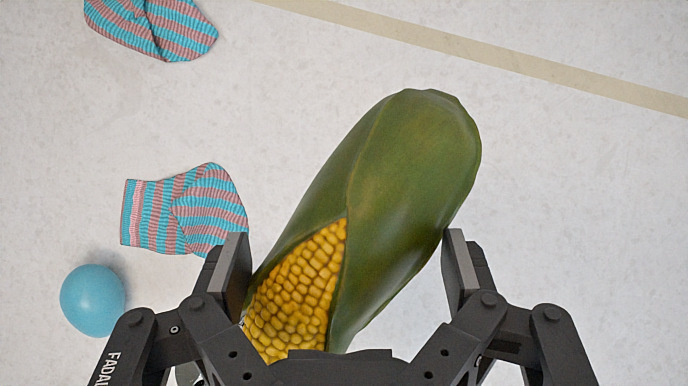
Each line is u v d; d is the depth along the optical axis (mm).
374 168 182
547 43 482
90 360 539
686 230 497
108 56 500
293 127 501
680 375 514
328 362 140
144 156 511
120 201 517
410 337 521
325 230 183
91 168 514
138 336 149
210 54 496
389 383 123
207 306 159
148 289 527
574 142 491
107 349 145
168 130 506
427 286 514
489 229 505
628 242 501
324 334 185
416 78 490
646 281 504
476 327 147
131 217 514
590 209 498
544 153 494
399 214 182
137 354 143
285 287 185
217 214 508
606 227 500
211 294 167
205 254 514
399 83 492
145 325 153
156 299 528
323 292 182
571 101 487
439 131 189
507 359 158
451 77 489
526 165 496
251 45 493
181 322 159
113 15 481
